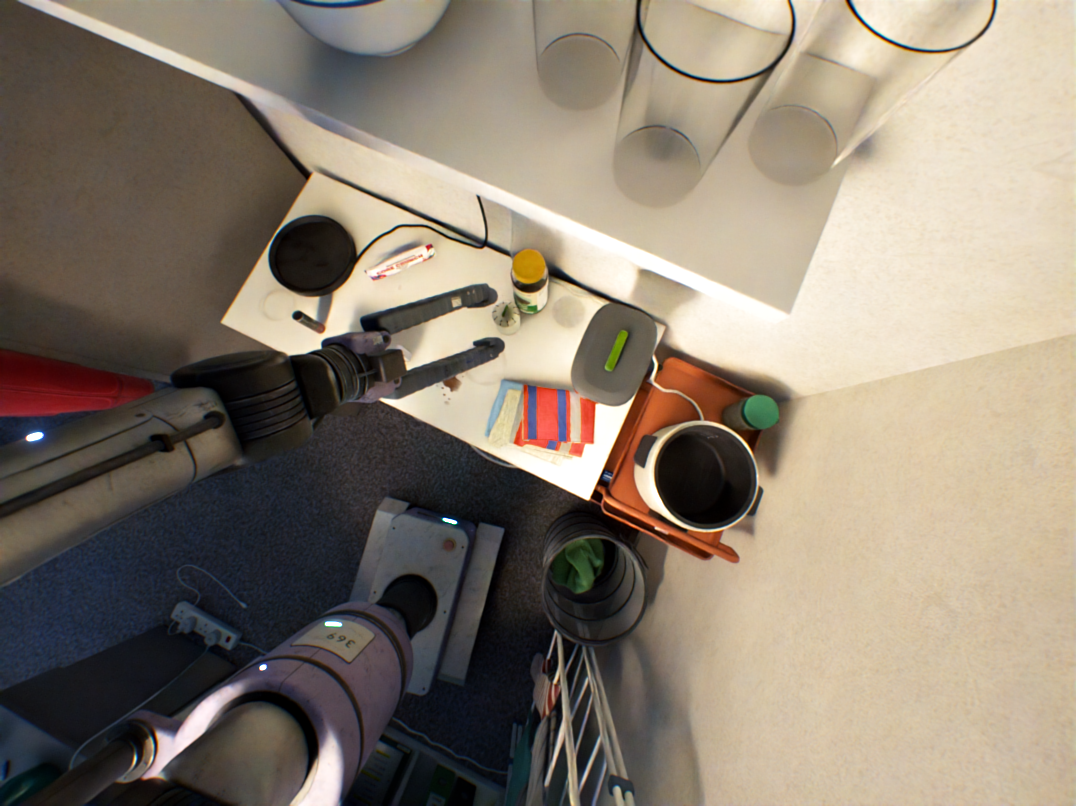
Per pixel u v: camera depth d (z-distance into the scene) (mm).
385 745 1412
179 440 243
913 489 512
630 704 972
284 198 875
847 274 481
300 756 567
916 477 515
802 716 517
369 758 1406
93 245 600
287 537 1563
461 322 794
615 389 519
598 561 1189
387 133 281
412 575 1303
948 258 400
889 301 490
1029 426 415
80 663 1226
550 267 820
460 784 1374
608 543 1550
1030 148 288
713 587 856
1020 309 416
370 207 832
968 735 351
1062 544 349
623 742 921
